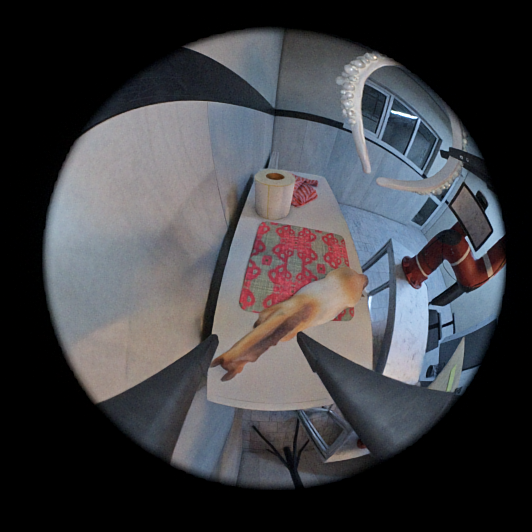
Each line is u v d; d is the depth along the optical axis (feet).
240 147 1.010
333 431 1.330
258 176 0.929
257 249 0.968
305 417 1.297
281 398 0.472
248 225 1.096
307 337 0.295
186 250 0.553
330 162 4.785
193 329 0.606
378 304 3.739
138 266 0.268
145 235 0.289
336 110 2.617
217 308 0.731
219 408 0.704
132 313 0.225
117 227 0.174
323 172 5.290
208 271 0.827
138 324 0.240
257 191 0.974
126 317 0.197
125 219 0.197
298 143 4.239
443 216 4.448
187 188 0.468
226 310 0.731
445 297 1.414
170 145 0.266
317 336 0.686
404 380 0.659
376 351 2.850
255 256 0.936
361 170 4.737
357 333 0.691
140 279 0.277
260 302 0.771
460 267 0.490
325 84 1.653
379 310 3.619
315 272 0.905
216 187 0.763
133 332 0.210
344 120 2.914
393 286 1.497
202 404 0.466
